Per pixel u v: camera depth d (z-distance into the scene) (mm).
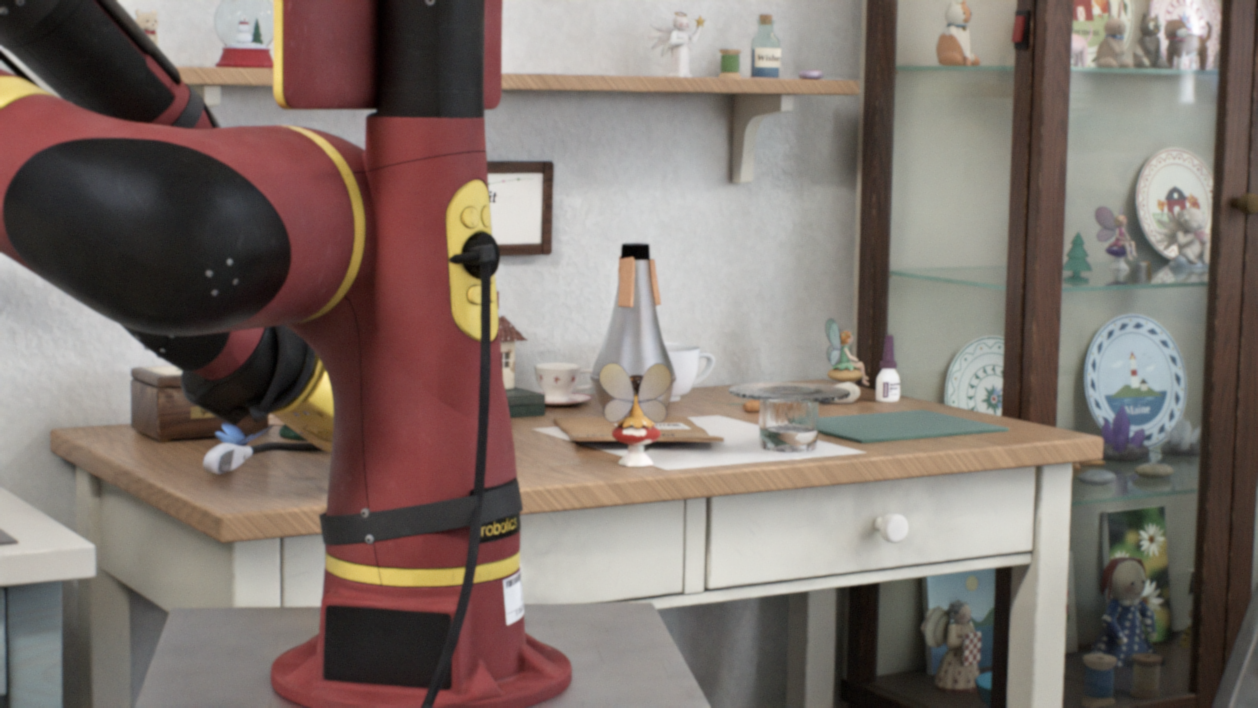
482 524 1466
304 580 1929
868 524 2242
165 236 1317
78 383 2320
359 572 1465
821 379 2789
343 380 1487
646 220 2654
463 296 1461
